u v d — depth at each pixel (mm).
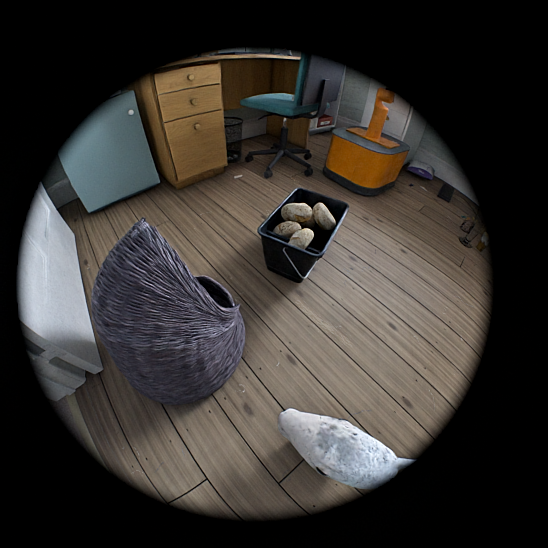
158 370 453
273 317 808
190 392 558
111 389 639
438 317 806
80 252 1018
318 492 483
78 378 617
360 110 1848
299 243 764
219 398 638
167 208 1233
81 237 1089
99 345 728
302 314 817
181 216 1184
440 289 893
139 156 1147
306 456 404
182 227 1125
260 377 678
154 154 1316
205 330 483
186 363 478
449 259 1011
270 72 1544
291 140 1851
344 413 610
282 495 483
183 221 1156
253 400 636
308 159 1665
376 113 1106
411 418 588
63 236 903
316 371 690
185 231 1105
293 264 814
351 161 1257
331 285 902
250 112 1807
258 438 573
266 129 1998
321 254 708
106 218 1188
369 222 1171
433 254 1029
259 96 1216
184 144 1143
